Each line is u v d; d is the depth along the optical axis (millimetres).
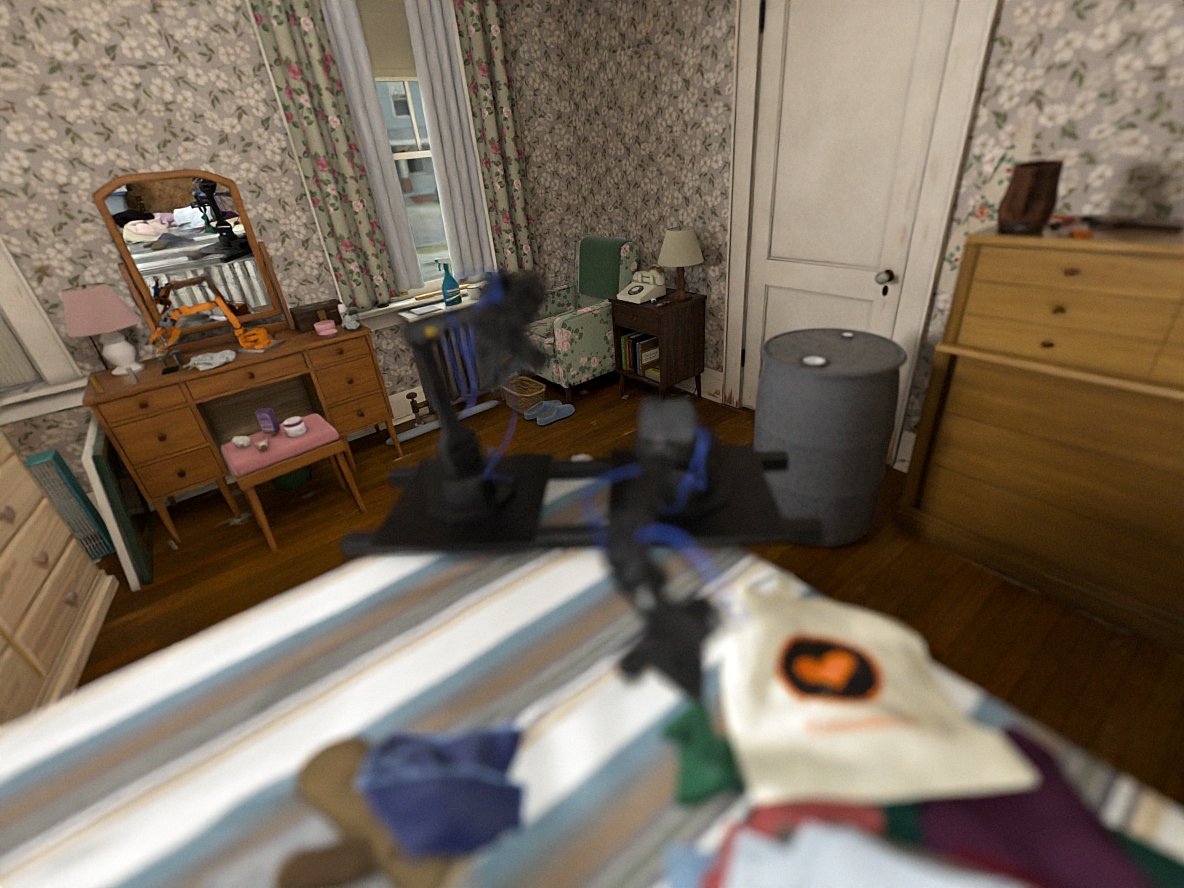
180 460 2331
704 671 666
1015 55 1684
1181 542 1440
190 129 2347
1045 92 1660
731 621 555
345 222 2581
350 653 989
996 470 1738
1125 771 1288
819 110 2212
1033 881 554
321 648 1006
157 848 729
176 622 2003
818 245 2417
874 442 1804
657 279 2955
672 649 652
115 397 2117
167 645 1907
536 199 3447
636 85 2906
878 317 2306
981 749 700
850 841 591
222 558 2315
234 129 2435
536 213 3480
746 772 710
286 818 747
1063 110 1643
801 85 2235
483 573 1145
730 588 1047
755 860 613
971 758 689
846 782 675
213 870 700
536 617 1023
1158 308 1329
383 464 2913
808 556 2008
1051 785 660
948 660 1581
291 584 2129
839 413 1746
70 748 873
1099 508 1556
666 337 2913
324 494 2698
